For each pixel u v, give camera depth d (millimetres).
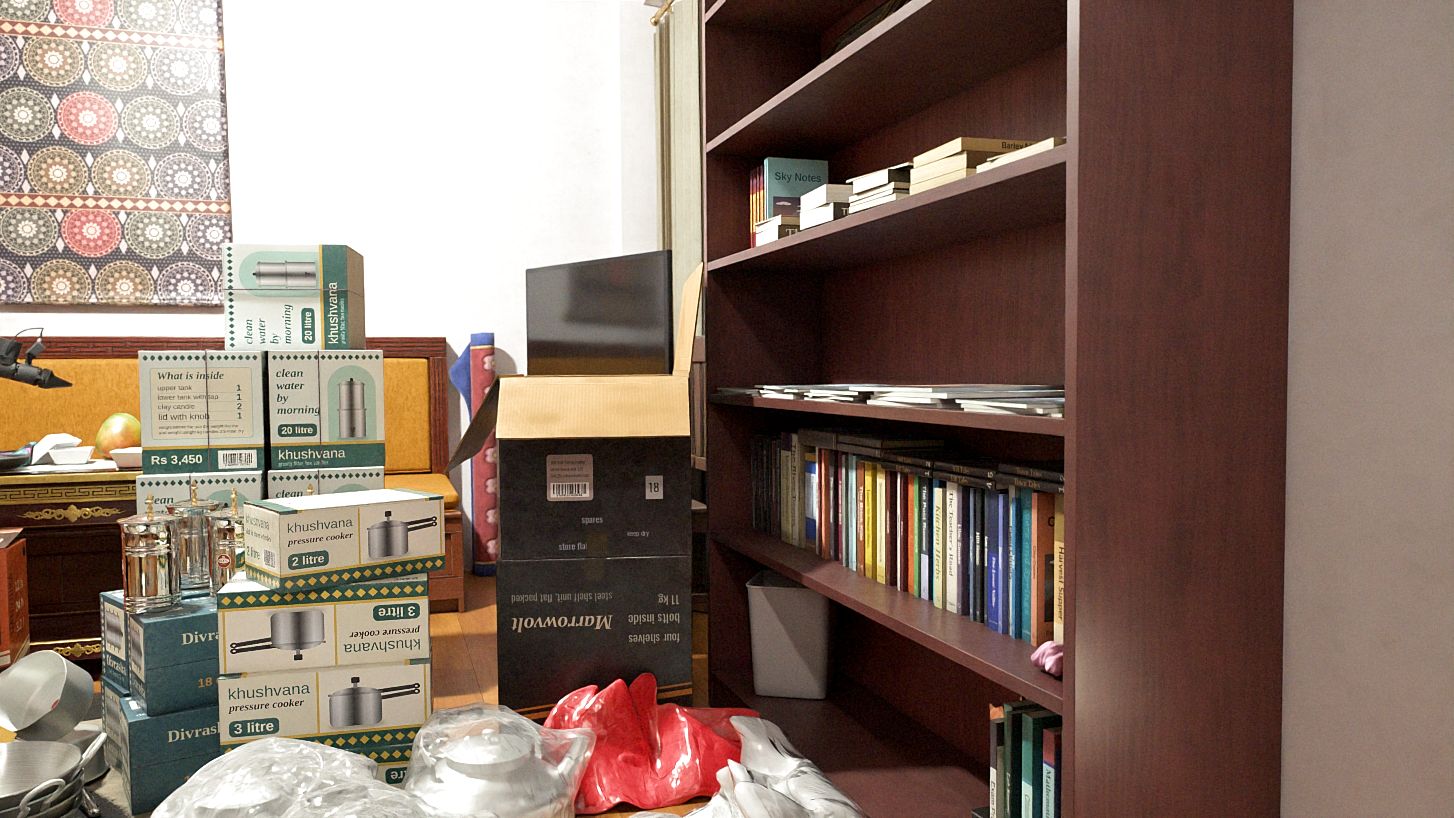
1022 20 1646
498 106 4544
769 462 2585
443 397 4433
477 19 4501
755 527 2697
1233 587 1337
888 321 2396
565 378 2315
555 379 2309
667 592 2359
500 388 2263
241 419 2661
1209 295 1306
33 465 3112
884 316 2414
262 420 2675
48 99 3994
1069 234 1256
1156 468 1291
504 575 2323
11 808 1713
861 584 1982
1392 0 1215
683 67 4117
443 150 4479
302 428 2714
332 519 1971
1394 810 1236
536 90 4593
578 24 4639
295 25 4275
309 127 4307
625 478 2342
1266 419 1343
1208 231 1301
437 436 4428
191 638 2126
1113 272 1259
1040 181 1397
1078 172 1238
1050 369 1819
